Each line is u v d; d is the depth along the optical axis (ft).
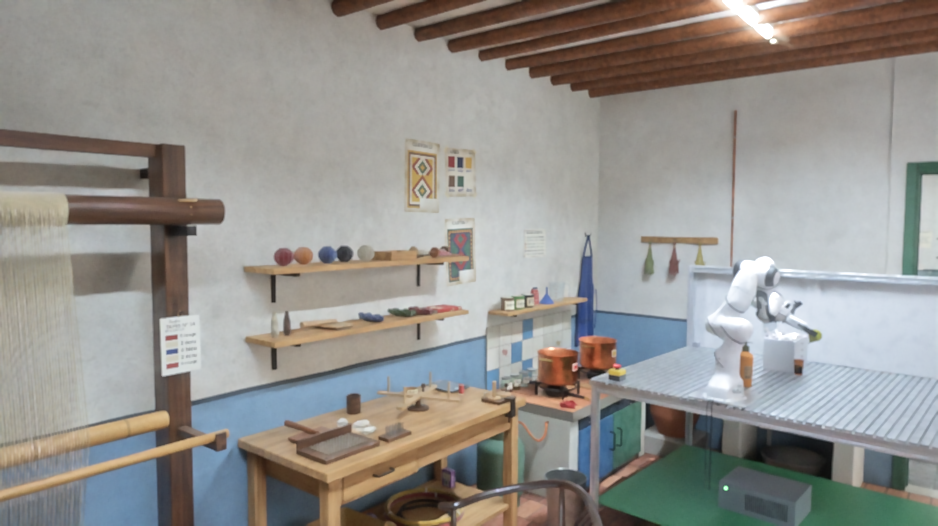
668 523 10.662
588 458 13.466
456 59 13.020
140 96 8.204
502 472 12.622
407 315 11.438
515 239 14.935
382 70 11.449
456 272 13.288
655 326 17.168
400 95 11.824
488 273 14.169
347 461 8.583
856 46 12.579
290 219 10.059
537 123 15.459
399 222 11.941
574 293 17.220
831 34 11.942
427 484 12.575
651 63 14.165
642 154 17.178
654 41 12.158
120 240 8.086
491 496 8.801
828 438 8.809
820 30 11.300
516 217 14.929
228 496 9.416
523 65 14.052
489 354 14.239
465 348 13.642
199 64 8.798
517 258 15.032
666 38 11.998
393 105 11.696
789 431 9.148
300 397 10.350
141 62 8.196
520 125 14.901
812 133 14.587
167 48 8.447
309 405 10.497
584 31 11.962
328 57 10.504
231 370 9.369
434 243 12.730
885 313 11.892
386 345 11.811
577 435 13.158
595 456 11.365
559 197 16.404
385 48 11.483
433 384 11.703
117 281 8.079
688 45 12.687
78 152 7.671
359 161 11.117
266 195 9.704
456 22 11.372
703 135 16.136
